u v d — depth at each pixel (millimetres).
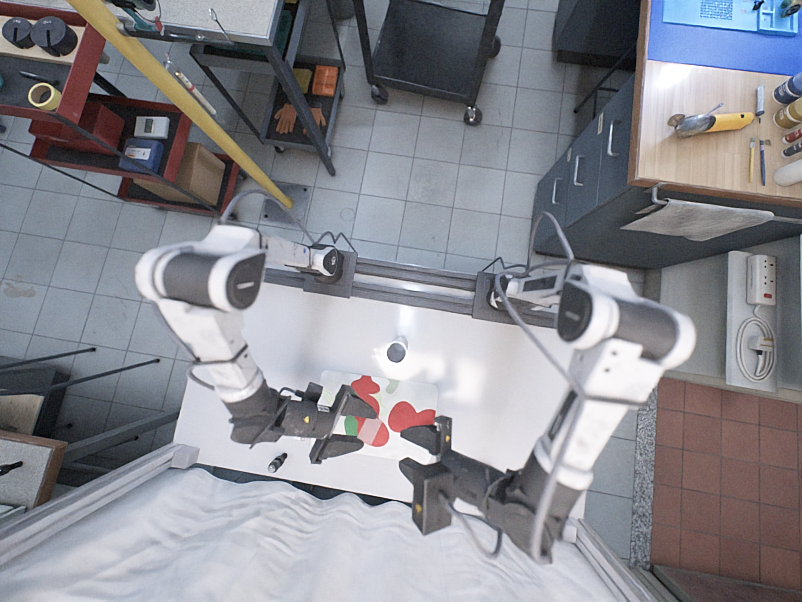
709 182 733
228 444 677
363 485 659
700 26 789
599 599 485
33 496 712
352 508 610
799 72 766
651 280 1453
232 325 294
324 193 1603
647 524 1349
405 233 1563
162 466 618
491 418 672
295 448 672
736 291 952
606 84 1657
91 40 813
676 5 796
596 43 1543
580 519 634
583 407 234
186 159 1305
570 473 263
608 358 232
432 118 1651
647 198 845
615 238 1153
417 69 1477
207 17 829
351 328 707
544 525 278
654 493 1366
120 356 1505
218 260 262
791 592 1279
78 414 1469
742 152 742
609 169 898
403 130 1645
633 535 1344
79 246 1590
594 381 240
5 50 822
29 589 366
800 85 716
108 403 1473
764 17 786
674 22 790
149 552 458
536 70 1679
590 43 1547
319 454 480
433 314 708
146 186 1324
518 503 296
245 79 1709
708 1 798
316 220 1583
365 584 453
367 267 686
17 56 828
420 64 1480
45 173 1653
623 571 504
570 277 320
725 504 1354
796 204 737
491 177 1596
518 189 1583
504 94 1662
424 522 309
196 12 832
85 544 436
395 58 1488
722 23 786
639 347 228
